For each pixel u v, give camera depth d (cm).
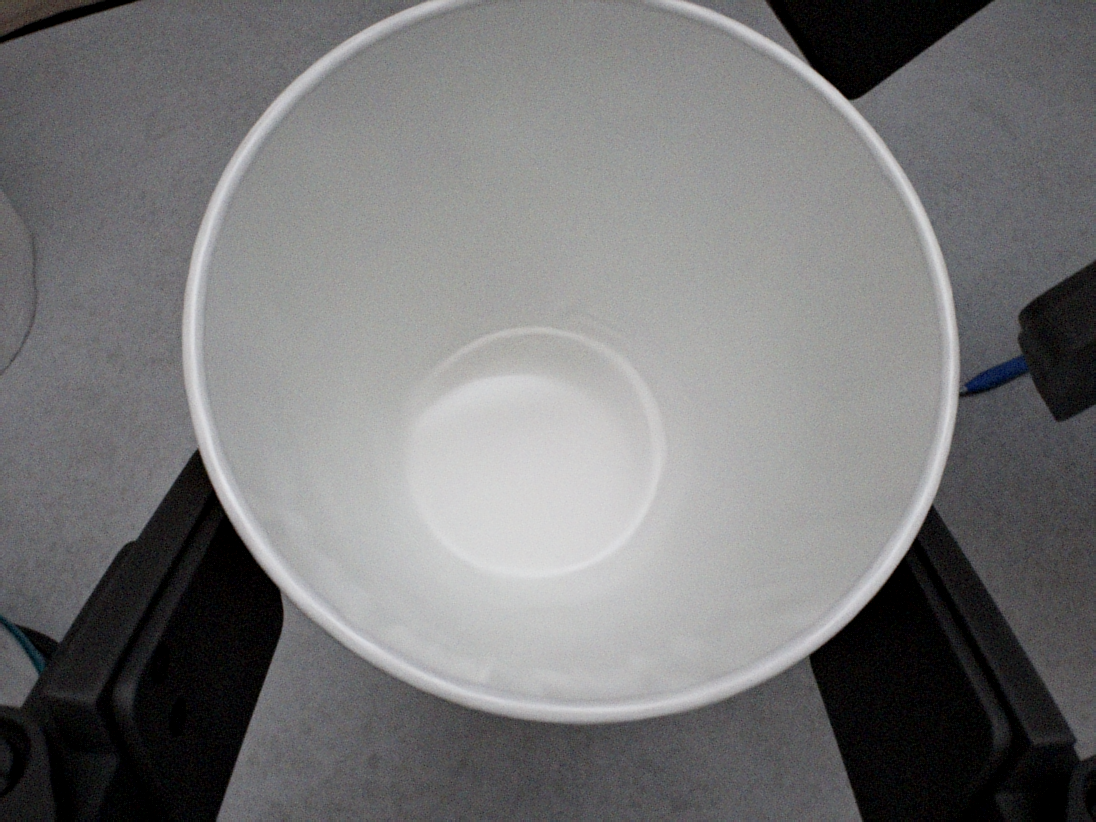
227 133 44.0
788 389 12.4
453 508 15.8
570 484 16.1
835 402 10.7
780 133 9.7
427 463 16.0
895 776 7.8
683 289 14.7
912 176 43.4
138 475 32.1
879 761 8.3
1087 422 34.6
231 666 8.3
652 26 9.1
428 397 16.3
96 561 29.9
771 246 11.6
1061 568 30.6
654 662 9.0
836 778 26.3
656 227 13.6
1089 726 27.0
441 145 11.2
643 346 16.6
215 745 7.8
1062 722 6.1
